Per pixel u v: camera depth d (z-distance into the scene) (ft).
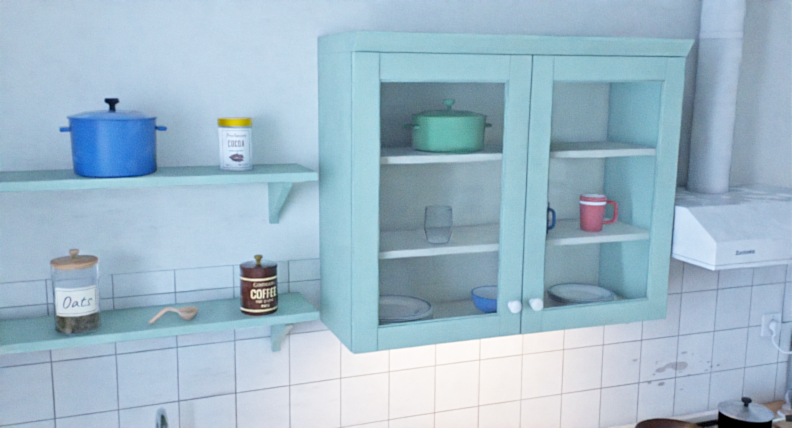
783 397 9.581
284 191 6.431
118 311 6.537
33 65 6.095
